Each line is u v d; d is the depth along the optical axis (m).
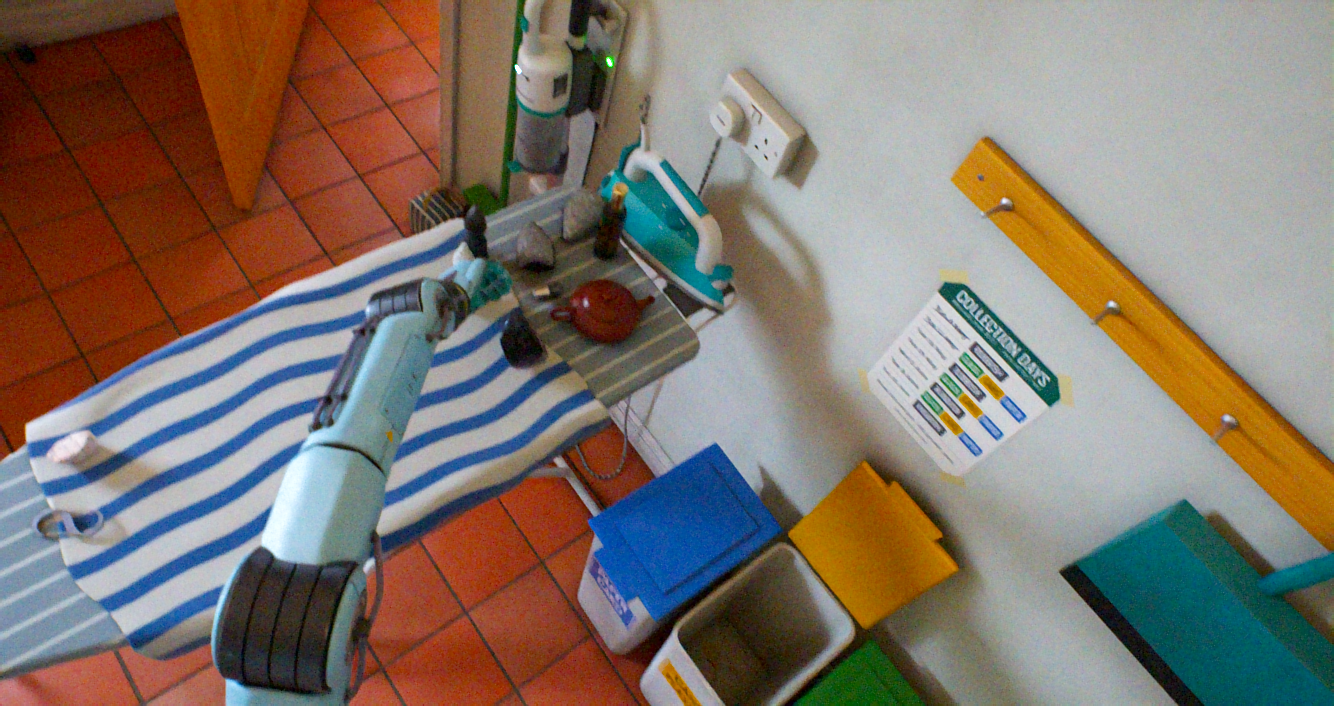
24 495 1.050
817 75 1.211
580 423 1.257
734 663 2.020
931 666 1.655
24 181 2.239
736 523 1.683
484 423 1.223
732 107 1.303
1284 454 0.922
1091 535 1.202
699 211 1.325
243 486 1.110
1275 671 0.986
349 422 0.790
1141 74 0.879
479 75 2.008
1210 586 0.998
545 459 1.241
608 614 1.841
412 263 1.327
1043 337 1.115
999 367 1.191
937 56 1.051
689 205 1.333
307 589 0.682
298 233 2.339
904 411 1.381
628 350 1.335
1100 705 1.342
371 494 0.762
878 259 1.277
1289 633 0.968
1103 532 1.183
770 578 1.819
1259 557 1.019
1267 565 1.016
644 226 1.403
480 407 1.233
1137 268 0.975
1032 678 1.439
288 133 2.493
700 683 1.573
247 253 2.276
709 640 2.033
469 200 2.205
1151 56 0.864
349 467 0.752
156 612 1.017
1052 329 1.099
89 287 2.136
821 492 1.677
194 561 1.054
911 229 1.203
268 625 0.666
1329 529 0.923
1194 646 1.062
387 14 2.808
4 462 1.065
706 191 1.528
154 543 1.054
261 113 2.333
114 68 2.473
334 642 0.677
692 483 1.704
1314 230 0.823
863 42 1.126
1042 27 0.936
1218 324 0.932
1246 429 0.941
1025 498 1.267
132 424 1.118
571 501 2.131
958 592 1.488
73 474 1.072
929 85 1.078
